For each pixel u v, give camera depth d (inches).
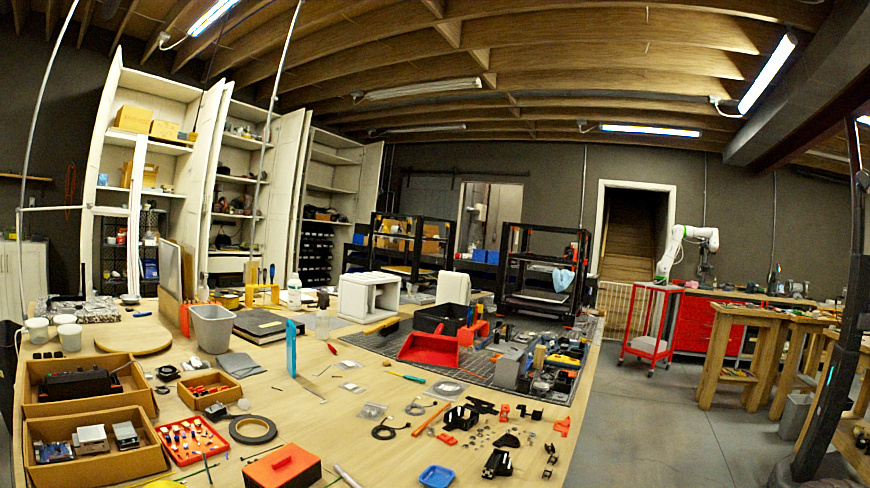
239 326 43.93
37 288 53.37
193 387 26.46
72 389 15.44
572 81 109.60
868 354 28.40
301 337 49.50
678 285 131.87
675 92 92.65
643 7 69.27
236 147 142.26
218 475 16.64
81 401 13.75
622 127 136.16
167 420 20.19
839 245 100.83
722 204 139.29
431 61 117.94
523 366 43.52
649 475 55.29
